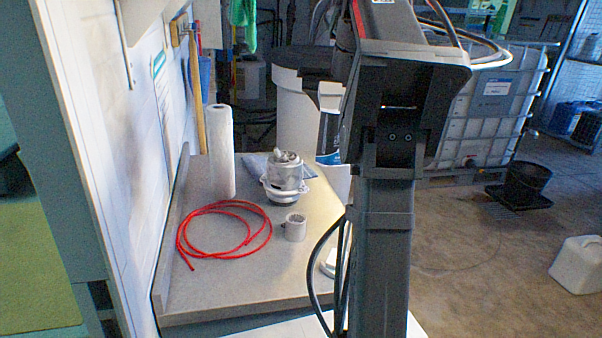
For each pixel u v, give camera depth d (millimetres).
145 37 639
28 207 820
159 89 734
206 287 635
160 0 468
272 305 624
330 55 1632
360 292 322
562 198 2776
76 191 346
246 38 1029
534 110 4252
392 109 322
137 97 548
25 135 311
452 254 2074
